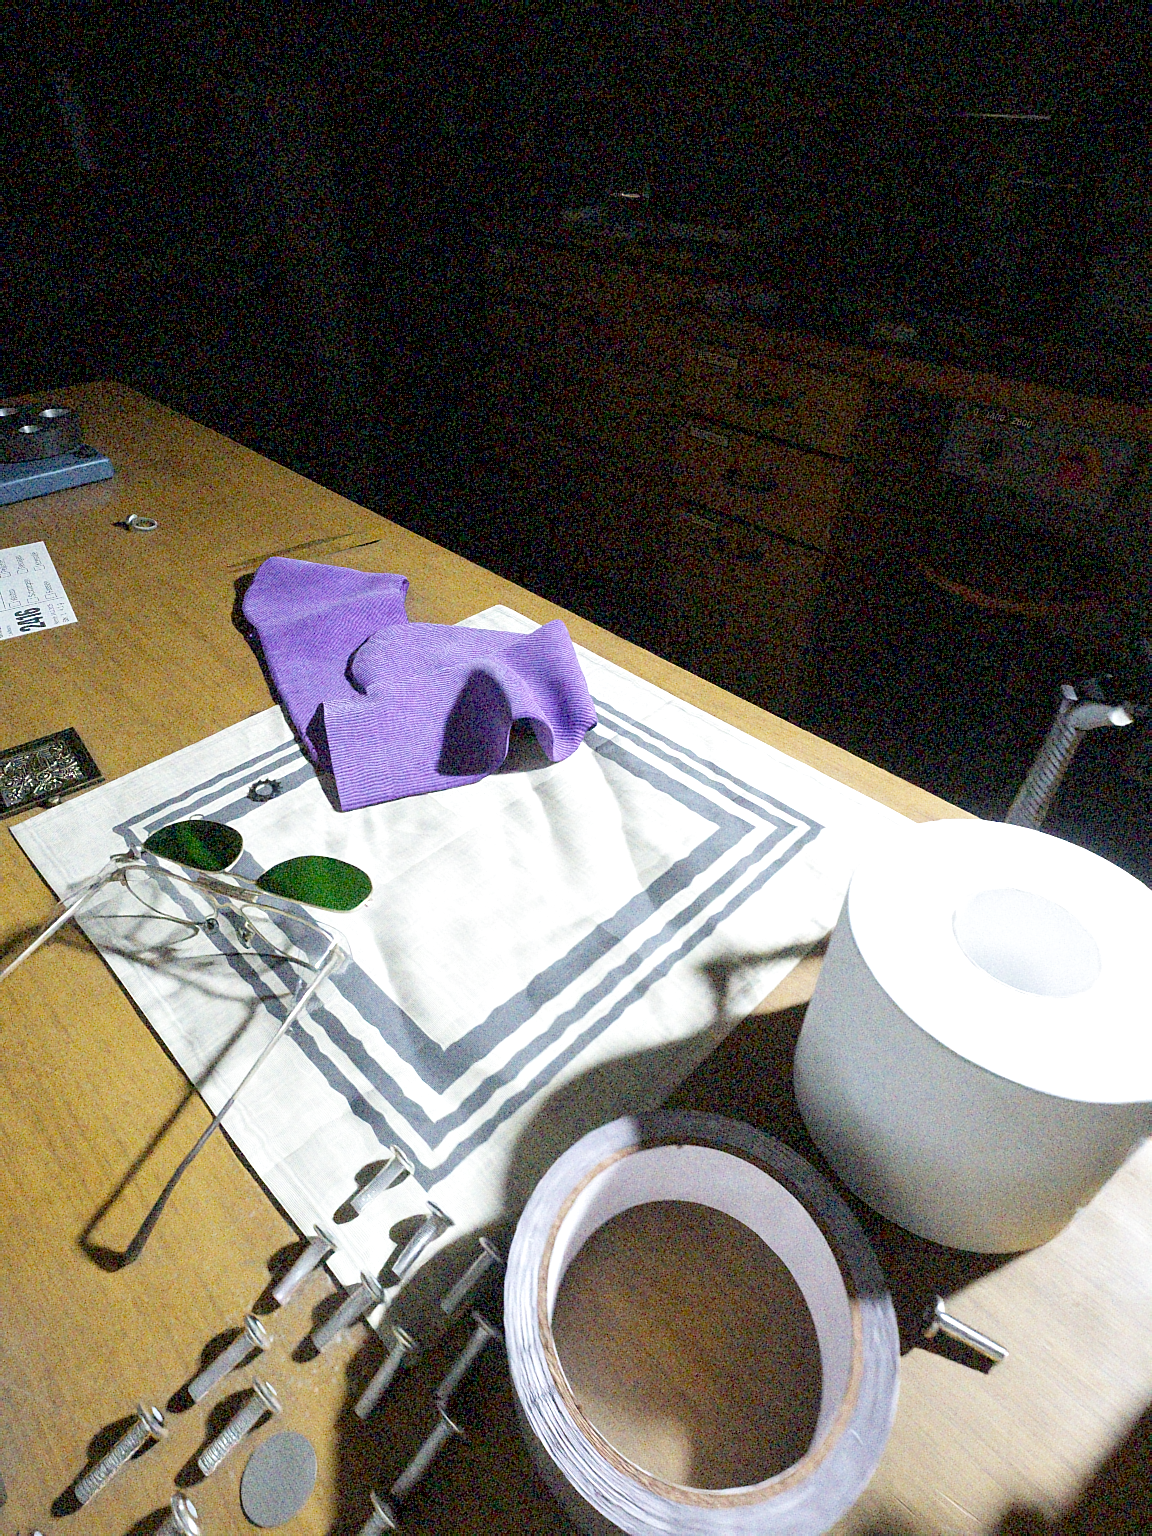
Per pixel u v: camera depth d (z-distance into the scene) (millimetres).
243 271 1799
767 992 363
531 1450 236
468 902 399
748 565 1756
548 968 370
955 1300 275
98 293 2867
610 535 2270
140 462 821
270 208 1830
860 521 1645
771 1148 271
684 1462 243
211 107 3316
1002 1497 239
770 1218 278
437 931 385
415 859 420
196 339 1625
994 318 1492
